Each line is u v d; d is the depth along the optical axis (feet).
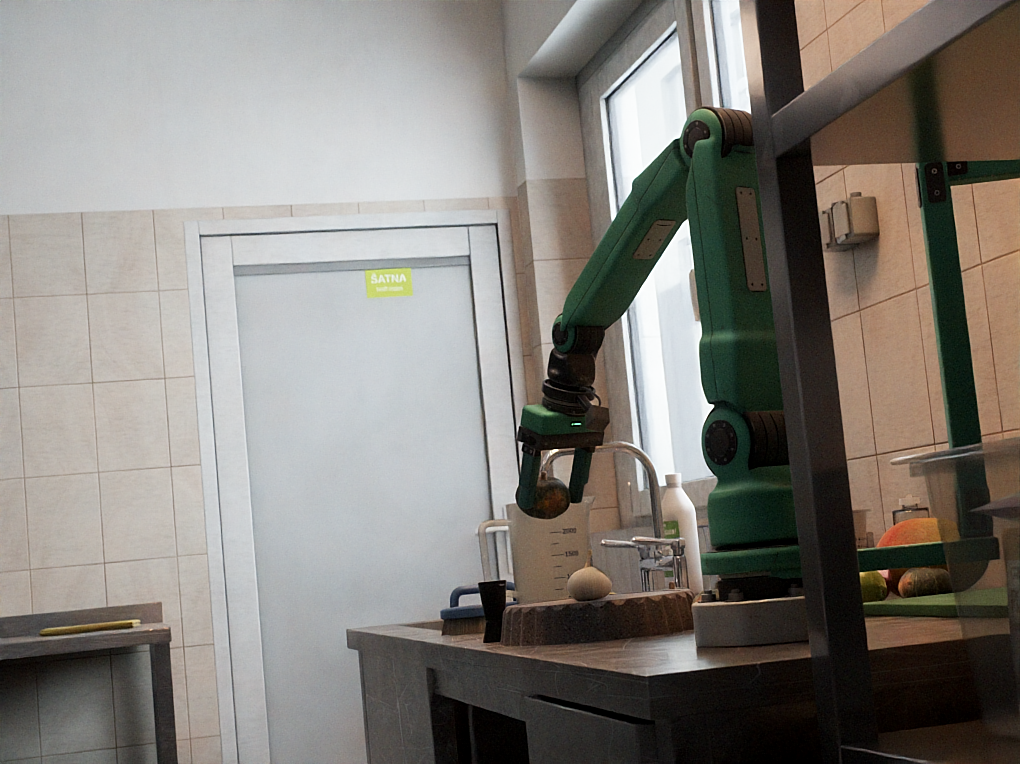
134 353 15.906
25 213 15.827
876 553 5.610
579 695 5.444
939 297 5.672
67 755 15.283
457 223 16.897
